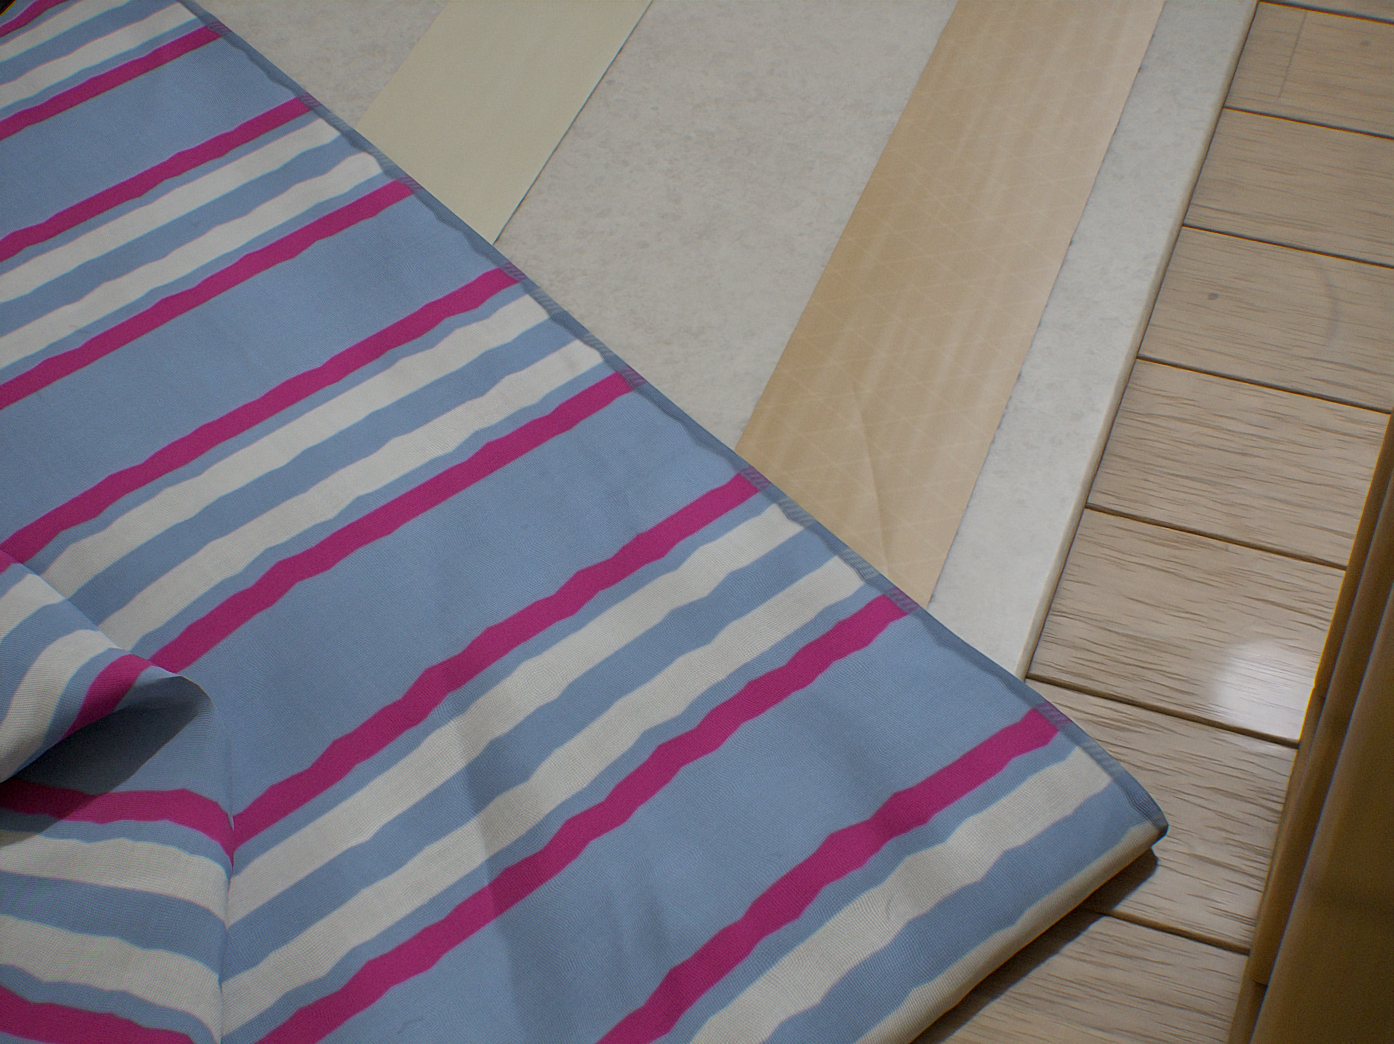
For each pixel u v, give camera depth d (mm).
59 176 499
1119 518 429
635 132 505
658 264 474
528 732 393
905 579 411
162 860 366
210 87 519
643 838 375
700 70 520
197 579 416
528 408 444
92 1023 349
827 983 349
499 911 372
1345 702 293
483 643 403
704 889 362
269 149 503
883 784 372
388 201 488
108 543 423
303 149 502
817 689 393
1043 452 433
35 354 459
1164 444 442
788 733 385
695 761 384
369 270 473
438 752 392
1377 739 201
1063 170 489
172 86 520
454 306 464
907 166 492
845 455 433
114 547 422
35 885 370
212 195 493
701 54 524
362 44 531
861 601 406
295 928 371
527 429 440
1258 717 395
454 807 386
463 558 417
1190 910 369
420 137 505
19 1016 352
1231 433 443
